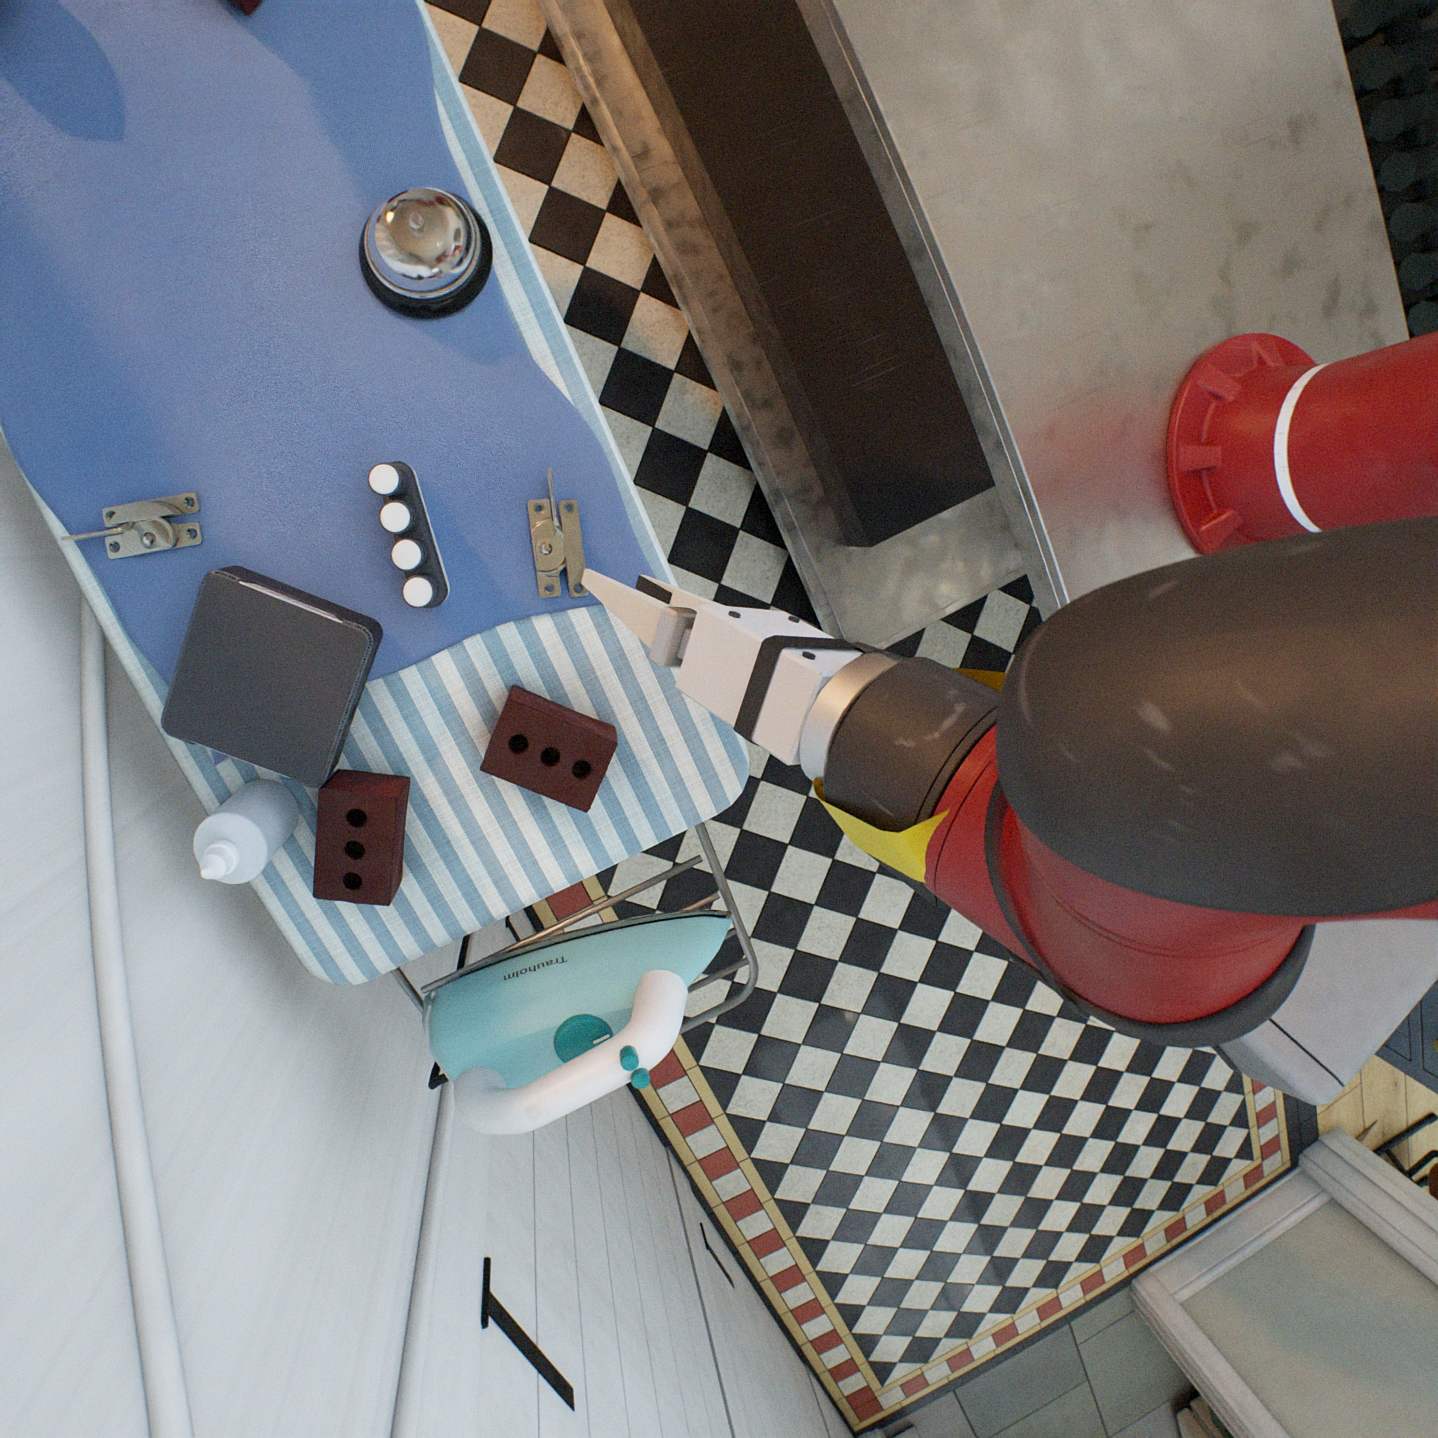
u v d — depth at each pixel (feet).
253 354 1.541
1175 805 0.471
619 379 4.410
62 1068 1.107
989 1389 6.897
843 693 1.088
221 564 1.612
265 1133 1.518
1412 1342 5.529
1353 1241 6.380
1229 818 0.448
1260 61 1.892
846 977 5.489
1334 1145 6.989
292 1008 1.861
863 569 4.406
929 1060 5.801
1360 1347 5.662
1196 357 2.027
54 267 1.419
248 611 1.501
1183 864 0.479
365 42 1.454
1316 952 3.068
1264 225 1.992
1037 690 0.555
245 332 1.529
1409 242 3.201
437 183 1.542
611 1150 4.097
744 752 1.947
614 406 4.435
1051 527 2.036
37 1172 0.980
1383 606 0.410
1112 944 0.627
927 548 4.457
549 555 1.721
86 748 1.500
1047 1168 6.336
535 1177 2.884
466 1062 1.744
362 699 1.733
